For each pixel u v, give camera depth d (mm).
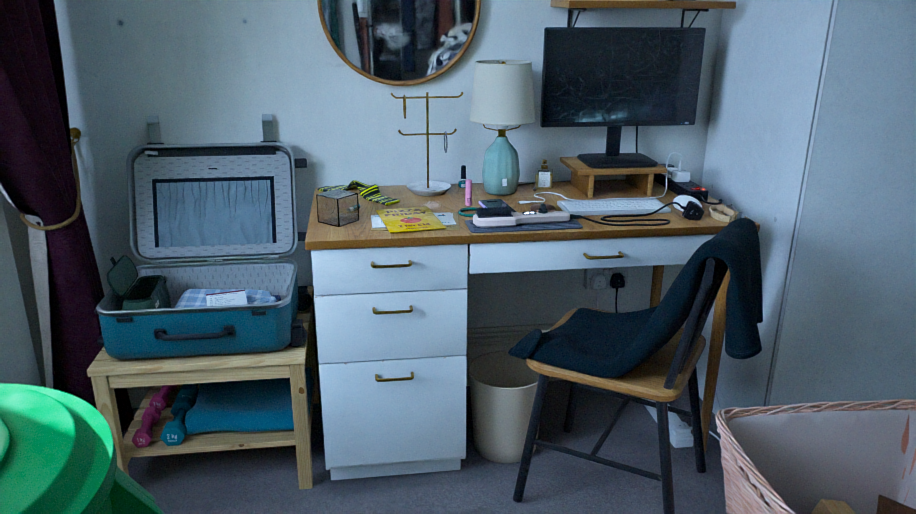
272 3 2112
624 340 1865
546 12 2230
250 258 2180
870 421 1819
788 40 1939
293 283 2011
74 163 2052
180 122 2188
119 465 1953
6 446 970
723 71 2289
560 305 2578
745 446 1797
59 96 1987
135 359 1899
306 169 2289
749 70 2137
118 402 2207
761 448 1803
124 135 2178
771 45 2019
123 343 1847
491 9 2204
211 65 2146
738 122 2211
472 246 1863
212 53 2135
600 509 1988
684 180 2246
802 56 1882
